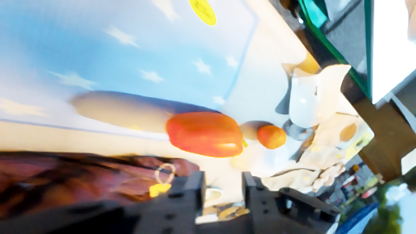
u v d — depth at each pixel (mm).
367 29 313
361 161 5191
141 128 194
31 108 144
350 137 569
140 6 131
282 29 197
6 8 112
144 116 187
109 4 124
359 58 1155
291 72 252
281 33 200
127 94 165
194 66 175
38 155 165
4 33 117
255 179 116
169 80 173
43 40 124
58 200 169
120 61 146
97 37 132
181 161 256
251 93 240
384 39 330
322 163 646
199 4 145
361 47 1081
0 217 155
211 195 384
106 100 161
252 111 267
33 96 140
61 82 141
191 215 54
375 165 2019
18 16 115
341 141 588
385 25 302
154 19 138
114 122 177
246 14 167
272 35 196
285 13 670
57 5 117
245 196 98
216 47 173
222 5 153
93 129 173
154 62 157
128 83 159
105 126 176
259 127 306
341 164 948
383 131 1570
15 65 127
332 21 816
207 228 56
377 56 361
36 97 141
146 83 166
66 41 128
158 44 150
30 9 115
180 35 153
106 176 191
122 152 205
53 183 169
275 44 206
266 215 65
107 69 146
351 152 925
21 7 113
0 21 114
